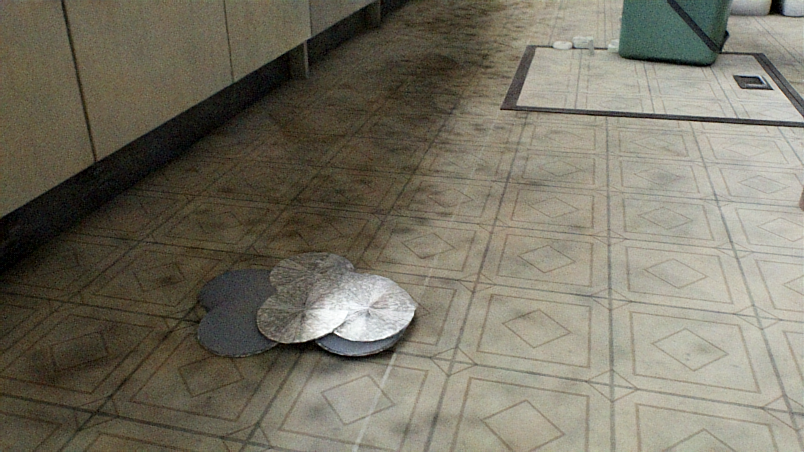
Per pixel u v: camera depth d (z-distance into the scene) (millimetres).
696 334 721
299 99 1515
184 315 774
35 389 666
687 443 585
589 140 1244
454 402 637
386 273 845
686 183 1066
